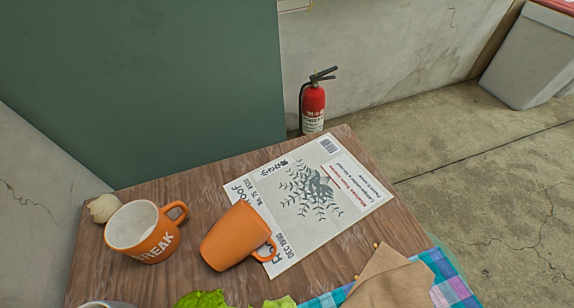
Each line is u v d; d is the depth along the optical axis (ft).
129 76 1.447
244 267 1.327
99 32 1.237
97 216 1.419
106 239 1.149
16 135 1.347
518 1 4.593
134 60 1.391
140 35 1.308
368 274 1.269
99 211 1.402
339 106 5.148
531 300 3.149
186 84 1.608
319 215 1.477
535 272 3.346
